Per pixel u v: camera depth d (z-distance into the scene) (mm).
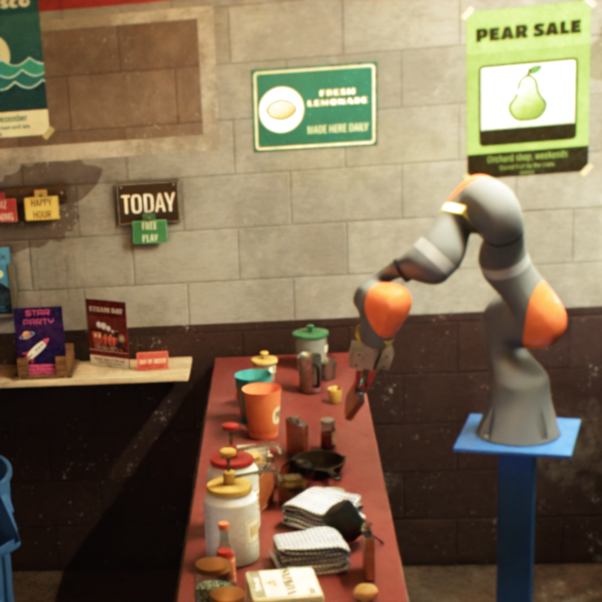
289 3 4879
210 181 5127
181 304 5298
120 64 5038
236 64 4976
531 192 4962
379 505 3762
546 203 4966
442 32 4832
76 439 5549
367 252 5123
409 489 5400
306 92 4967
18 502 5680
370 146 4996
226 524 3284
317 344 5267
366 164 5019
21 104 5142
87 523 5663
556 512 5337
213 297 5270
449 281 5111
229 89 5008
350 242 5121
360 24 4865
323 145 5019
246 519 3417
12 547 4554
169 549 5643
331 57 4917
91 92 5088
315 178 5064
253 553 3459
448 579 5354
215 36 4955
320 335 4981
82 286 5336
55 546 5719
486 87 4868
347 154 5018
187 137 5087
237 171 5100
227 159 5091
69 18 5013
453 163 4971
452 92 4892
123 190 5170
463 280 5102
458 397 5249
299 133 5018
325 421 4187
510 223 3692
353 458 4128
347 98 4952
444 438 5310
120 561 5696
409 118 4944
